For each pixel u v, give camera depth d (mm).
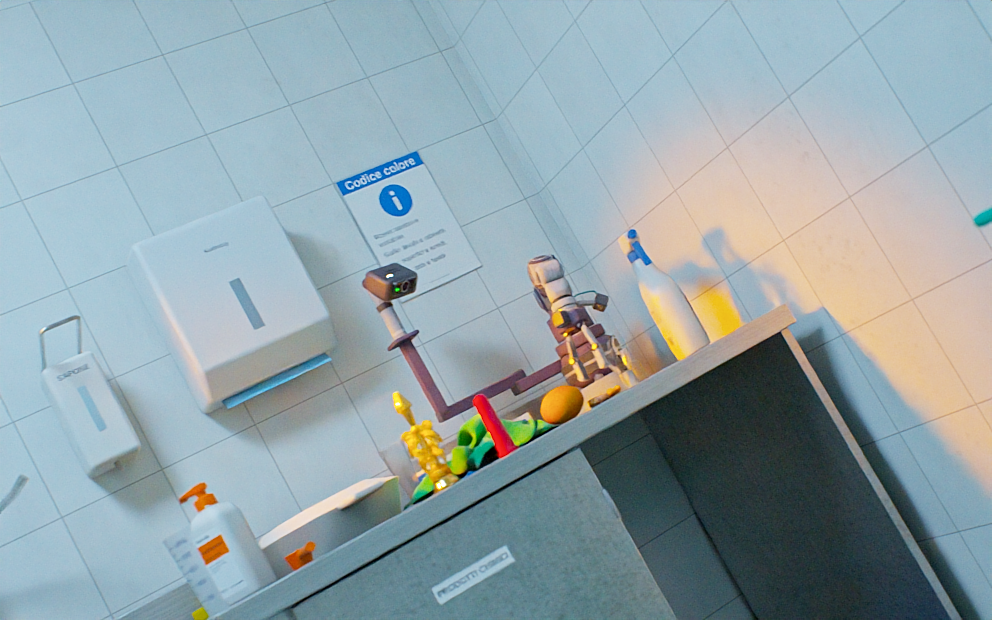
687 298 2648
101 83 2657
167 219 2613
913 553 2271
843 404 2385
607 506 2067
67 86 2628
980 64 1852
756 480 2565
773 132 2252
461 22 2932
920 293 2121
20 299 2458
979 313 2036
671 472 2840
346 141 2816
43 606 2299
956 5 1846
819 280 2306
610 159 2675
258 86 2783
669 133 2485
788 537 2554
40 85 2609
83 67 2654
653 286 2403
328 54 2870
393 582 1903
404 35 2958
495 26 2826
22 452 2370
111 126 2635
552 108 2773
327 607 1857
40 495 2357
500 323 2807
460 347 2755
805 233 2287
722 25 2249
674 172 2520
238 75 2774
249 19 2828
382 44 2929
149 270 2432
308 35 2868
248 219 2535
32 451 2377
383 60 2916
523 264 2875
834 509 2400
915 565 2276
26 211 2516
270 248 2532
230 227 2516
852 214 2175
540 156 2886
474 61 2953
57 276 2497
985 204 1943
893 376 2249
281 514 2503
